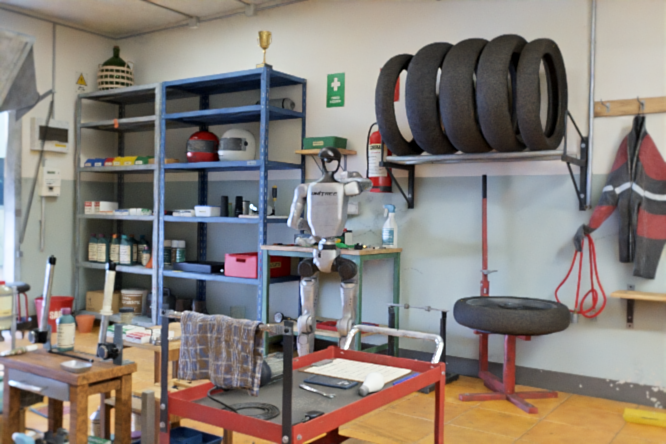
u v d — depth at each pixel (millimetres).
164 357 1629
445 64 3361
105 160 5256
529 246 3711
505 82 3179
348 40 4399
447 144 3544
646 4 3370
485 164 3857
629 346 3415
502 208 3799
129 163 5042
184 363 1554
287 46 4692
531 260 3704
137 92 5225
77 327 5297
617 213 3448
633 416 3178
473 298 3638
